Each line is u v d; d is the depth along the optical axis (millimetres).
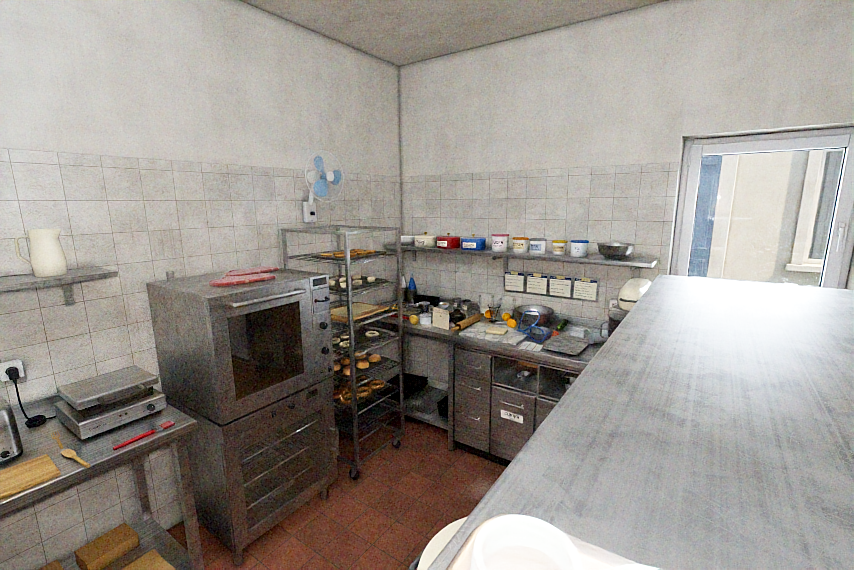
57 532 1878
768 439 313
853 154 2159
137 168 1984
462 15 2510
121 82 1898
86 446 1522
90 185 1842
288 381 2087
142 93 1970
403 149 3566
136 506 2141
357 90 3100
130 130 1946
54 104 1718
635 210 2620
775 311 669
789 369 441
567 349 2412
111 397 1618
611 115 2609
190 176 2186
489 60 2999
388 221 3552
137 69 1943
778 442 309
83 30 1768
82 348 1882
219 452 1879
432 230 3533
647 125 2507
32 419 1687
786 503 247
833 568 203
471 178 3239
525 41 2832
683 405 366
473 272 3372
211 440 1905
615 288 2768
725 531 226
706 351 495
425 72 3316
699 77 2325
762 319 625
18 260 1676
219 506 1978
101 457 1455
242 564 2060
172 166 2109
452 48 3049
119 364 2009
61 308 1805
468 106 3154
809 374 428
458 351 2792
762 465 282
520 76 2892
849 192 2191
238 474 1929
